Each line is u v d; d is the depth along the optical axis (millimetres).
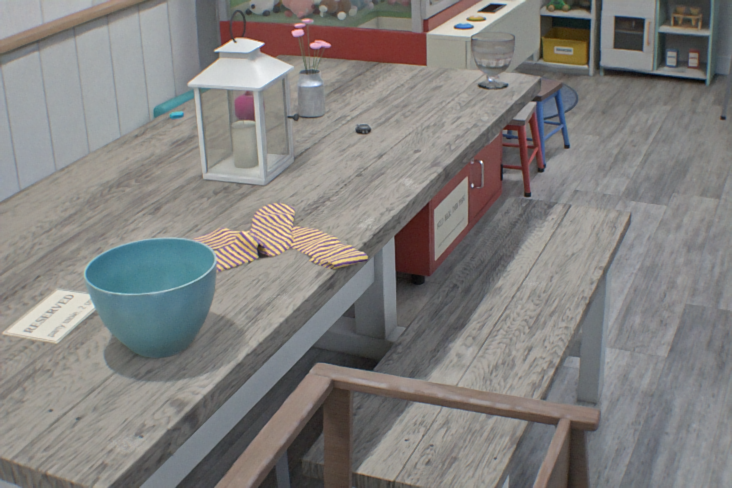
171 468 1933
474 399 1346
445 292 2202
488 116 2330
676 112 4787
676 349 2833
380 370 1925
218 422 2078
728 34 5312
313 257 1673
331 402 1440
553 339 2006
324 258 1666
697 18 5127
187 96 2947
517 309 2123
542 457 2410
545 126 4629
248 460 1236
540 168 4096
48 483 1172
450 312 2121
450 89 2536
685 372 2722
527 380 1875
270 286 1592
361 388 1398
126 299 1312
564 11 5313
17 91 2409
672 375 2712
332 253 1681
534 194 3898
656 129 4564
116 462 1184
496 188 3705
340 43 2992
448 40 2854
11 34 2424
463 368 1922
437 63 2895
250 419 2592
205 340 1445
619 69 5332
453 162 2084
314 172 2038
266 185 1982
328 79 2650
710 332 2910
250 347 1424
